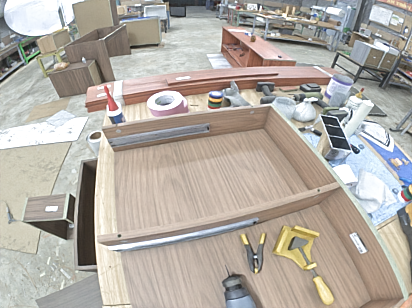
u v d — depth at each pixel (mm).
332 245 471
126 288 400
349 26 5602
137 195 580
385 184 629
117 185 602
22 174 1421
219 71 1100
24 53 3817
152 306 360
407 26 3108
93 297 534
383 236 488
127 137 651
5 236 999
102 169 665
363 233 396
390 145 796
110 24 3202
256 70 1096
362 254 395
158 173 641
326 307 344
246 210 418
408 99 2891
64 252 1019
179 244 481
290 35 4670
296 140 616
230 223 443
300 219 533
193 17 8125
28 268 882
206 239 493
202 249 473
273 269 433
